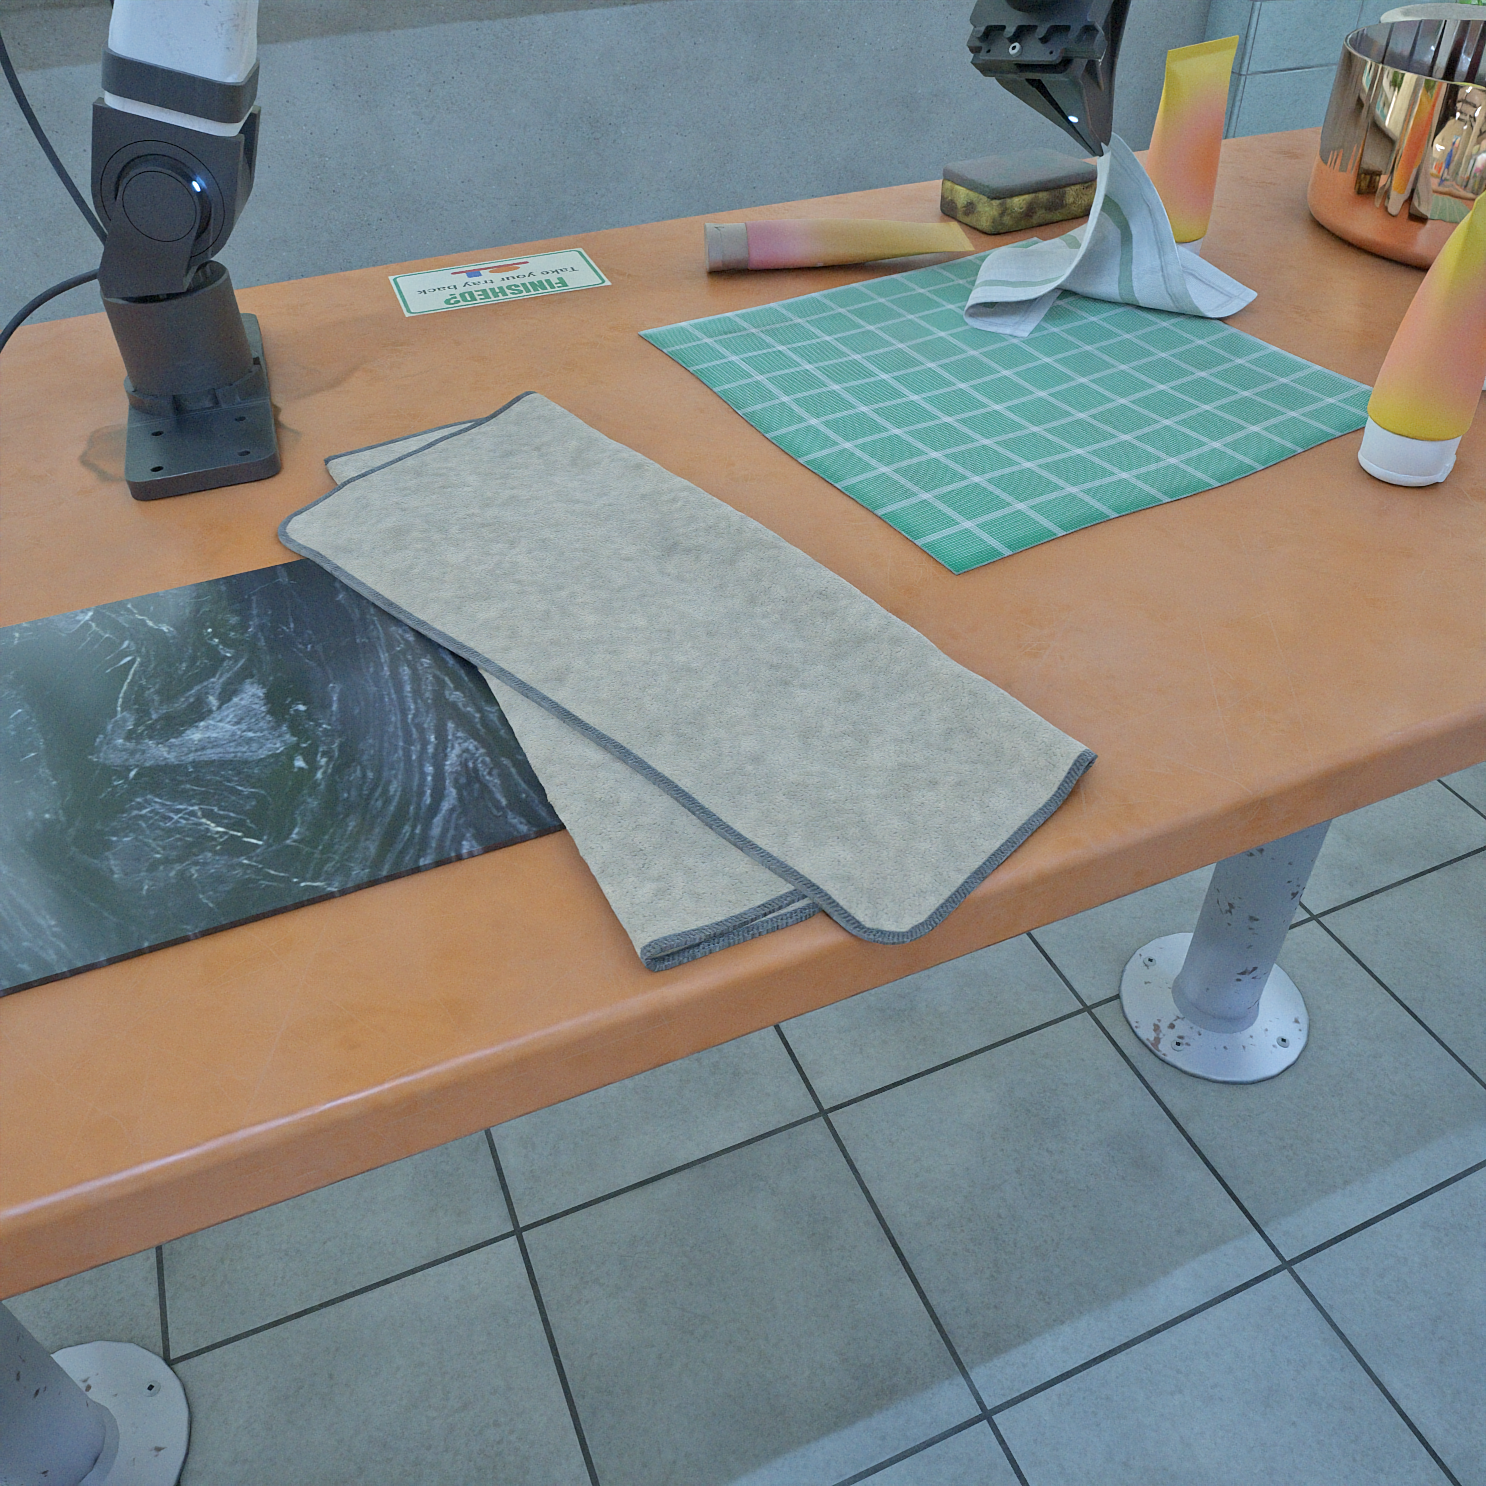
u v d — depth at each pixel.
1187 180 0.725
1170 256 0.701
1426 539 0.534
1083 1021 1.249
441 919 0.377
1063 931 1.340
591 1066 0.358
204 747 0.435
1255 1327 1.010
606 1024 0.350
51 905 0.379
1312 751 0.429
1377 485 0.571
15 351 0.721
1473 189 0.733
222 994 0.356
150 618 0.498
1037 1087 1.191
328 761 0.429
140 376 0.616
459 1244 1.078
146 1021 0.349
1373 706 0.447
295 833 0.402
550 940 0.370
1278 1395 0.968
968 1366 0.992
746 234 0.774
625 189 1.662
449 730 0.440
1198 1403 0.965
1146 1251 1.063
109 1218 0.315
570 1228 1.089
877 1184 1.117
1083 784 0.418
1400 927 1.335
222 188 0.560
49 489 0.590
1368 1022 1.240
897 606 0.501
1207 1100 1.176
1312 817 0.440
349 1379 0.991
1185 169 0.721
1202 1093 1.182
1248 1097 1.177
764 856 0.386
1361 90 0.771
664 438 0.617
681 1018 0.361
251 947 0.369
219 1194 0.326
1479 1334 1.000
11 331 0.632
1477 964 1.293
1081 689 0.458
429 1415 0.969
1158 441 0.604
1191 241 0.752
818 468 0.587
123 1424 0.953
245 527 0.558
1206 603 0.499
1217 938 1.158
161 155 0.548
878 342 0.701
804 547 0.536
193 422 0.617
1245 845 0.432
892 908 0.375
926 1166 1.129
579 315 0.742
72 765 0.429
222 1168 0.321
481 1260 1.067
